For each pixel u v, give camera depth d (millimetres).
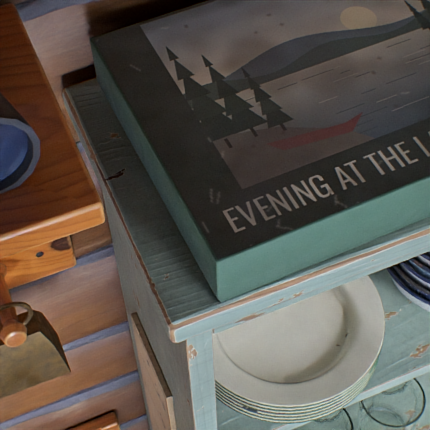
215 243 507
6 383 781
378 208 533
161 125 563
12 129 476
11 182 495
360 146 549
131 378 1082
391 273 820
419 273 795
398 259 630
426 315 856
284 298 557
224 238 509
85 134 628
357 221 533
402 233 569
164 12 667
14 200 492
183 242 568
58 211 486
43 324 774
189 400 677
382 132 556
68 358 986
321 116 565
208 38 612
